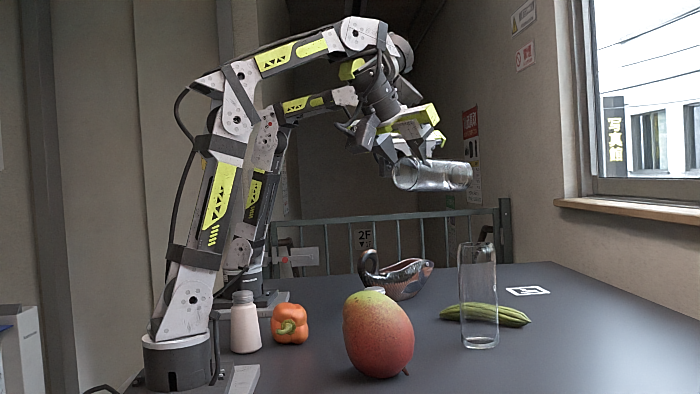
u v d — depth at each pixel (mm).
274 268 2502
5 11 2389
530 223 2261
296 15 4667
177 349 779
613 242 1567
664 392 750
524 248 2355
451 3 3454
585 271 1764
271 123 1322
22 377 1738
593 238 1694
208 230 813
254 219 1354
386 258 5514
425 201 5030
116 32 2672
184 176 862
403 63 986
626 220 1487
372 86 943
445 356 964
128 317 2720
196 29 2638
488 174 2856
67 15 2666
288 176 3624
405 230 5507
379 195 5492
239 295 1046
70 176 2693
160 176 2659
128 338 2724
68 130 2685
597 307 1216
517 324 1097
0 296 2243
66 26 2668
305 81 5443
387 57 969
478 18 2851
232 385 837
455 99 3522
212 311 811
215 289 2682
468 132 3227
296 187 4246
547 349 964
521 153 2320
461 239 3602
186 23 2636
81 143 2688
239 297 1046
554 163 1969
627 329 1043
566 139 1889
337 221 2498
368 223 5500
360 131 946
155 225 2667
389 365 845
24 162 2485
